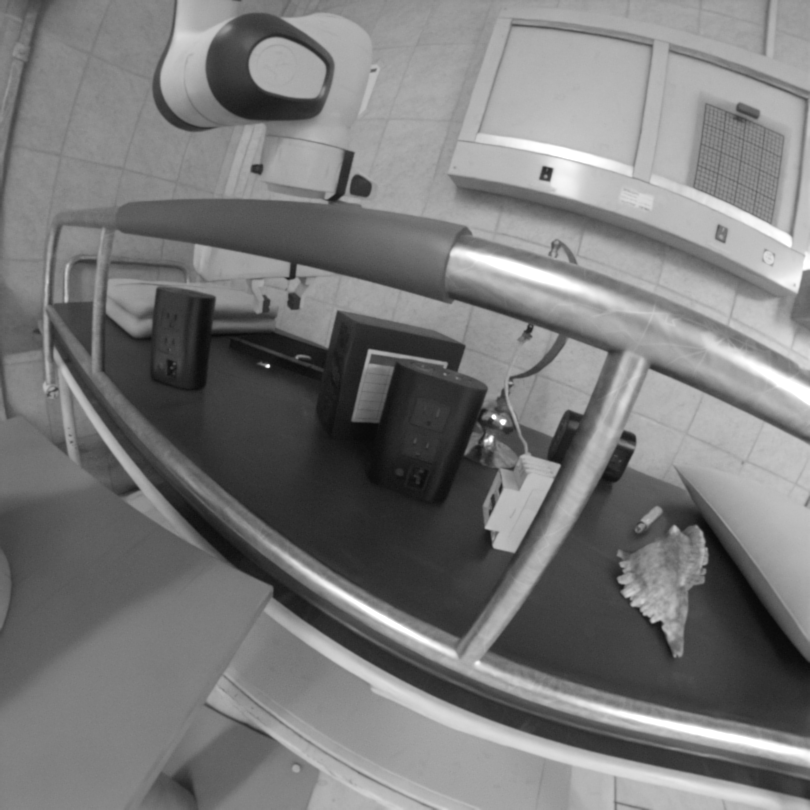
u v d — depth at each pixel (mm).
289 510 267
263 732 501
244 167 1011
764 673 147
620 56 475
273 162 254
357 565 233
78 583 118
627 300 78
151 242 856
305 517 266
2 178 364
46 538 127
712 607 235
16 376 563
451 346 439
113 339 471
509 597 108
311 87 196
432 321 857
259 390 482
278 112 198
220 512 171
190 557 178
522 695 112
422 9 677
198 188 923
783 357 63
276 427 397
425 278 98
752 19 330
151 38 485
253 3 645
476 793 334
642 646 192
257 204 122
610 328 81
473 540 294
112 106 519
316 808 365
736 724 77
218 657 125
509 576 109
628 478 555
